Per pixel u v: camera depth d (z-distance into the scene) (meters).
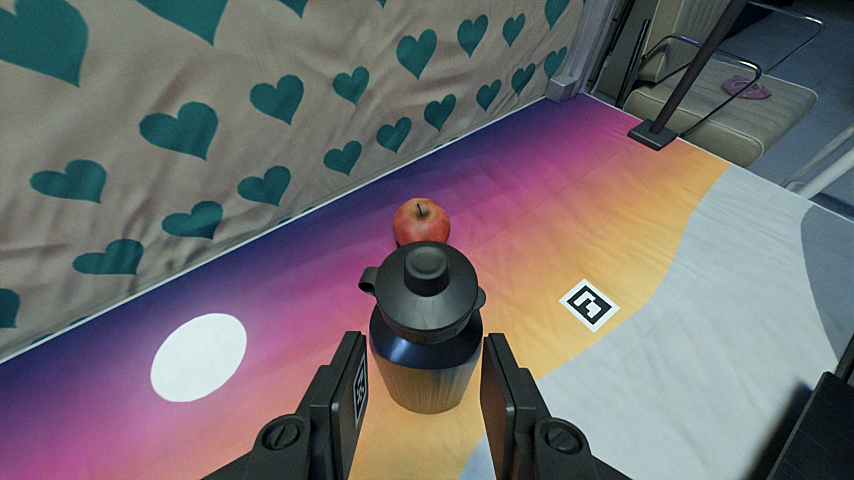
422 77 0.433
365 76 0.381
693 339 0.346
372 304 0.371
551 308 0.368
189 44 0.266
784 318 0.361
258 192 0.392
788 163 1.675
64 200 0.281
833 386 0.283
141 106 0.272
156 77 0.266
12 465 0.279
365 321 0.358
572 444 0.074
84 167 0.275
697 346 0.341
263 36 0.294
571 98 0.643
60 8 0.214
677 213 0.456
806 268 0.401
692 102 1.161
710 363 0.331
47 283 0.314
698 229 0.439
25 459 0.281
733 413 0.303
